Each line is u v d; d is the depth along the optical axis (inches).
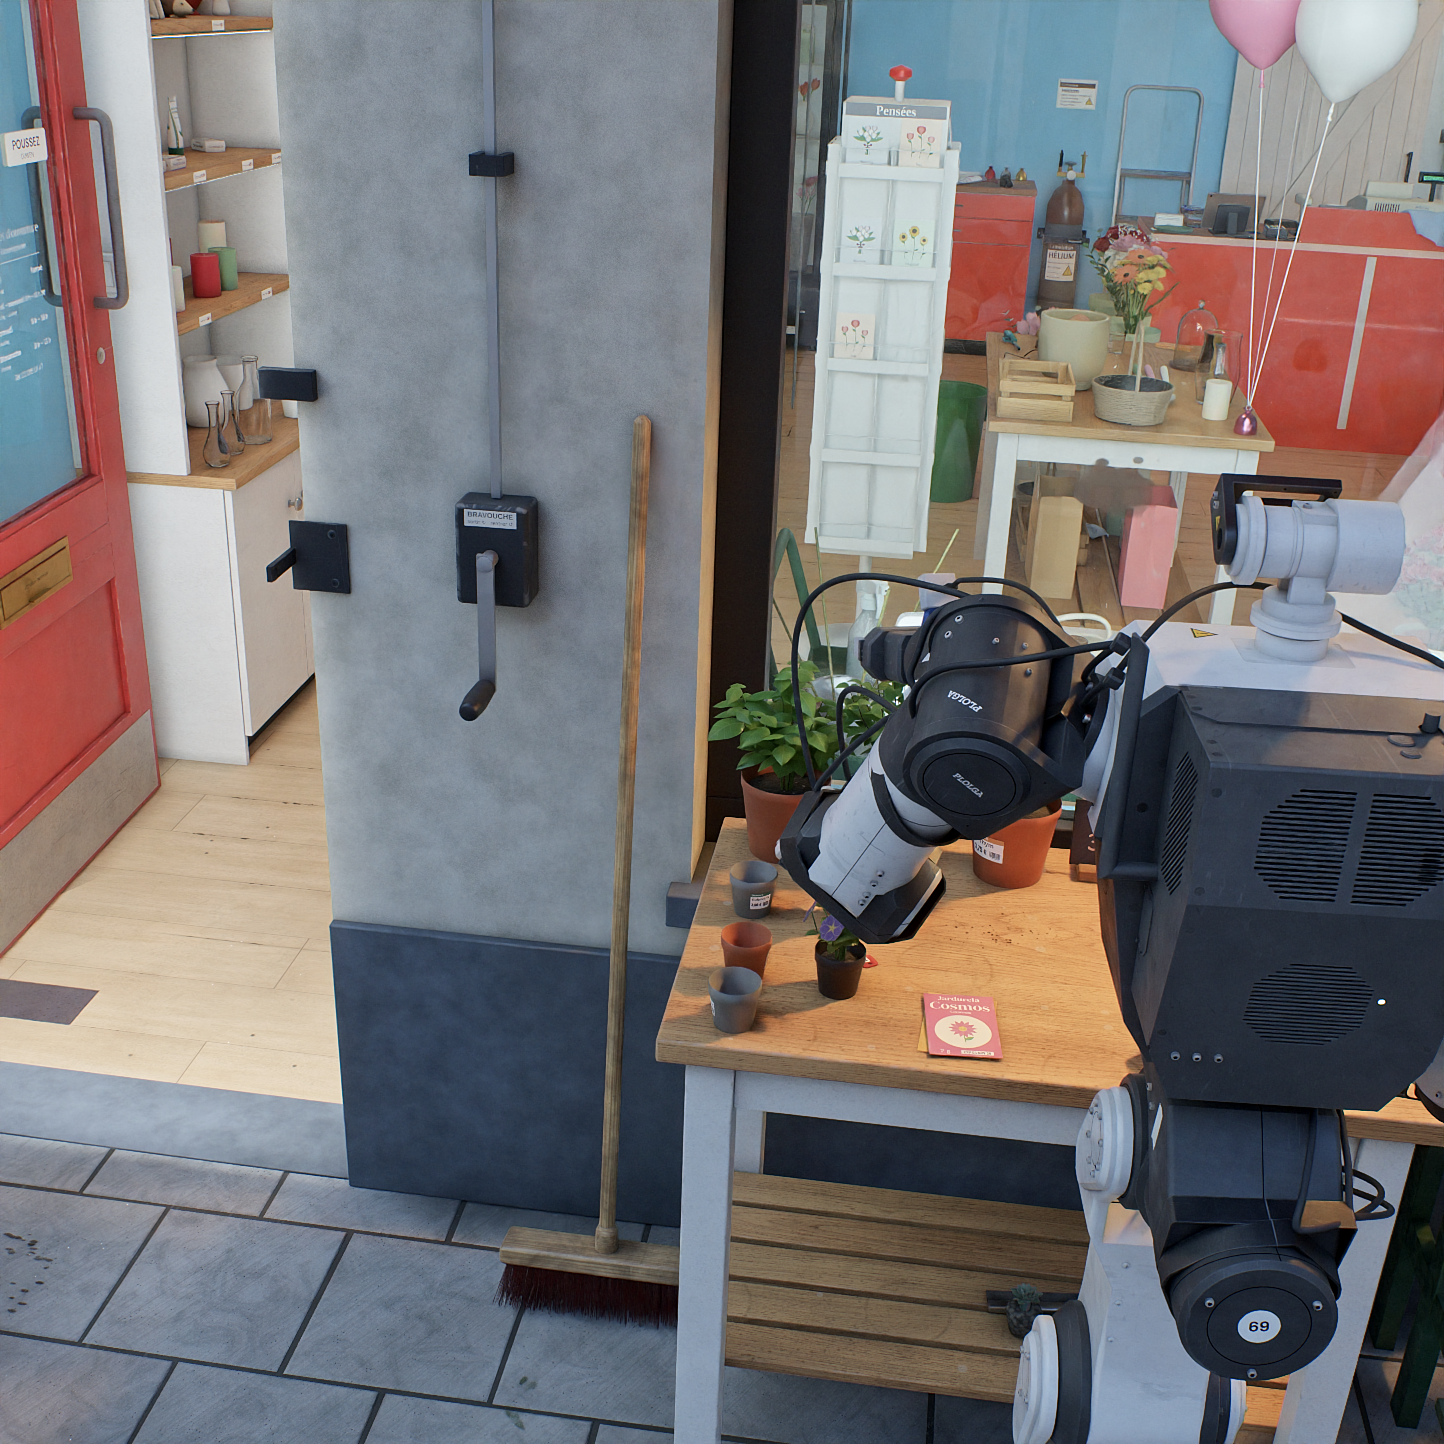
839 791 55.26
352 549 89.91
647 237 81.02
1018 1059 71.49
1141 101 350.60
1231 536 45.75
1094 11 344.83
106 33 136.38
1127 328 224.29
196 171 147.88
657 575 88.05
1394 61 151.94
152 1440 87.92
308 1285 98.98
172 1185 106.65
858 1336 85.61
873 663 68.18
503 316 83.59
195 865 144.79
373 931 98.85
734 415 89.40
